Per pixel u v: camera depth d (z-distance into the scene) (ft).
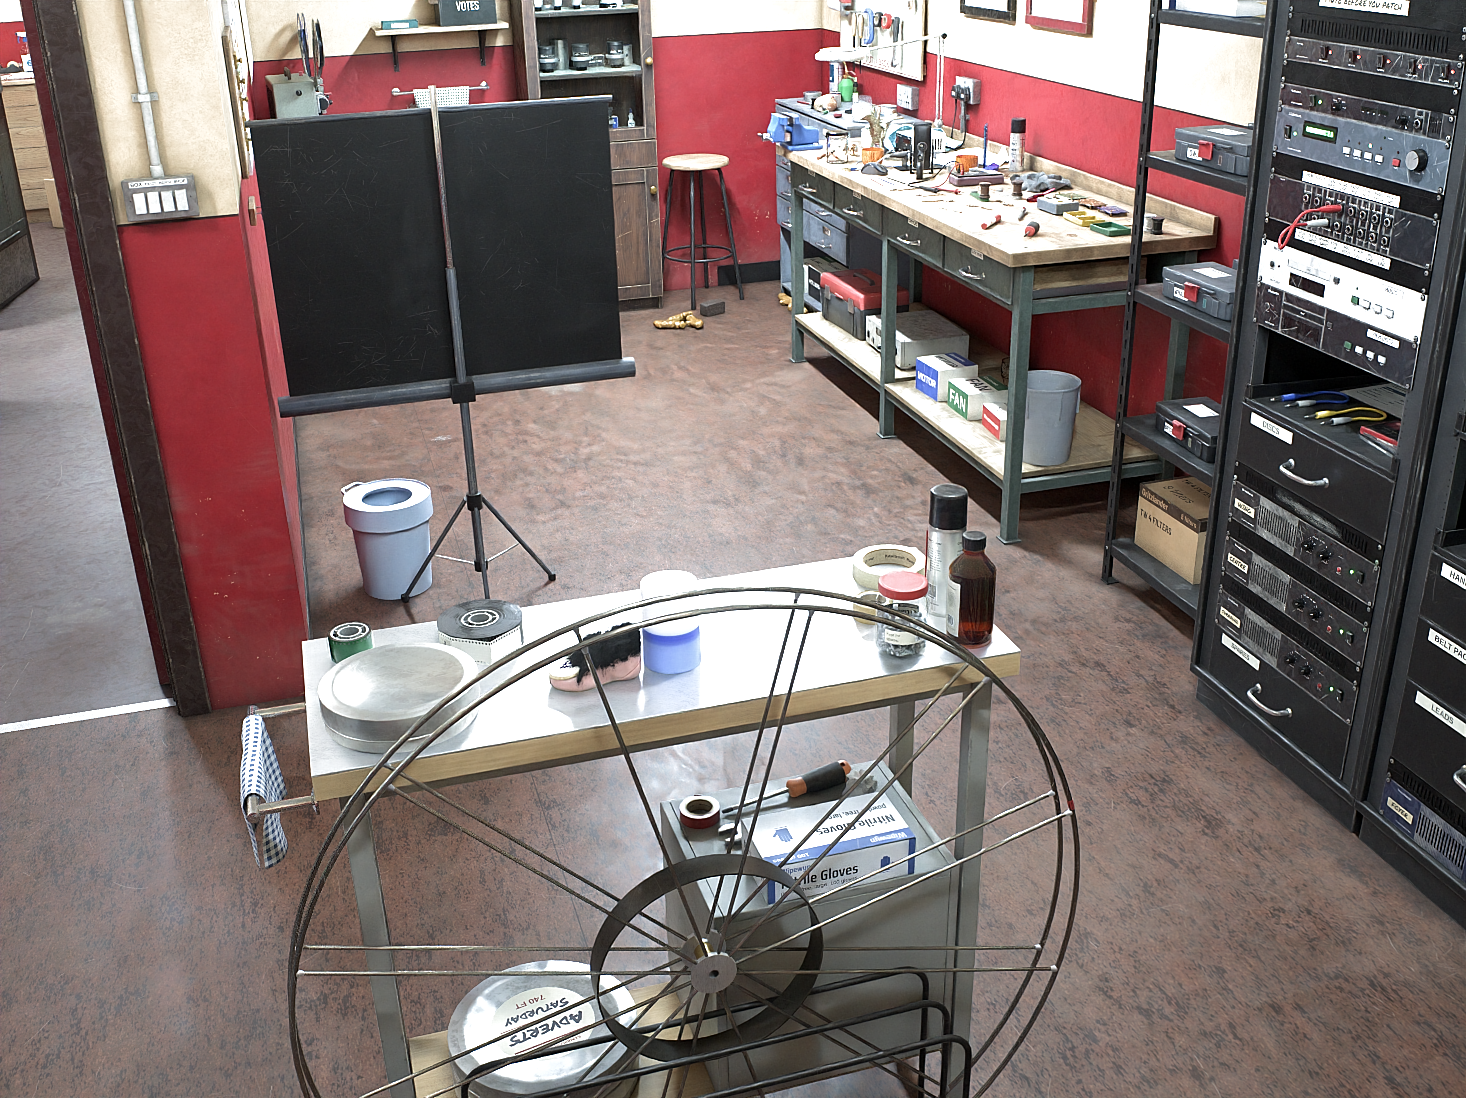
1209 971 8.476
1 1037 8.168
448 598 13.240
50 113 9.937
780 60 22.165
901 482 15.531
